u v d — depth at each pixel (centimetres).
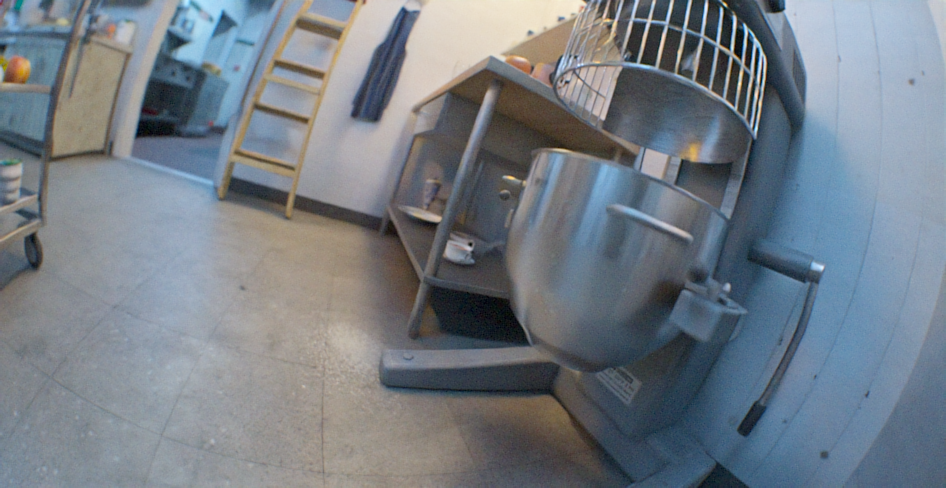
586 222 38.0
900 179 29.2
